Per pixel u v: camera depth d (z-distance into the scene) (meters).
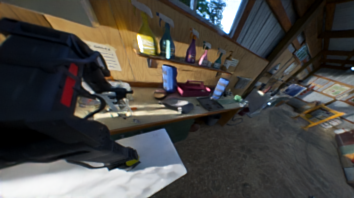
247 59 1.243
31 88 0.105
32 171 0.293
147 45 0.551
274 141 1.966
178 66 0.862
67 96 0.133
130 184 0.335
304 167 1.601
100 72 0.239
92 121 0.147
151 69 0.772
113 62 0.621
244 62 1.264
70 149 0.132
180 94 0.900
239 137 1.735
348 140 2.651
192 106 0.762
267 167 1.374
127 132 0.540
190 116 0.710
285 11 1.050
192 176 0.993
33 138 0.115
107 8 0.450
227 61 0.965
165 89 0.865
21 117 0.088
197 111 0.793
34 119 0.091
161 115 0.626
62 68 0.132
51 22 0.413
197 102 0.922
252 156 1.459
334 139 3.079
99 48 0.542
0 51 0.111
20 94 0.099
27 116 0.090
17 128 0.100
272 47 1.514
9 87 0.098
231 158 1.316
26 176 0.282
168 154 0.459
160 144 0.488
